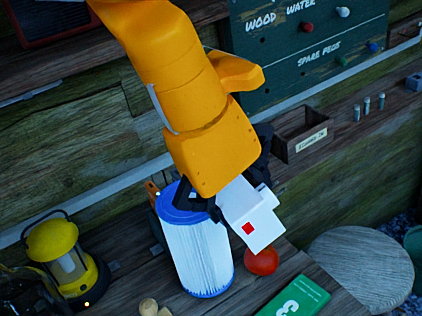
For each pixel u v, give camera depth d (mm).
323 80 1043
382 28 1070
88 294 767
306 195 1373
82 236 932
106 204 964
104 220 979
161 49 365
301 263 780
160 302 762
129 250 876
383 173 1587
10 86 530
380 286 1110
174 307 749
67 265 769
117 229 932
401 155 1602
